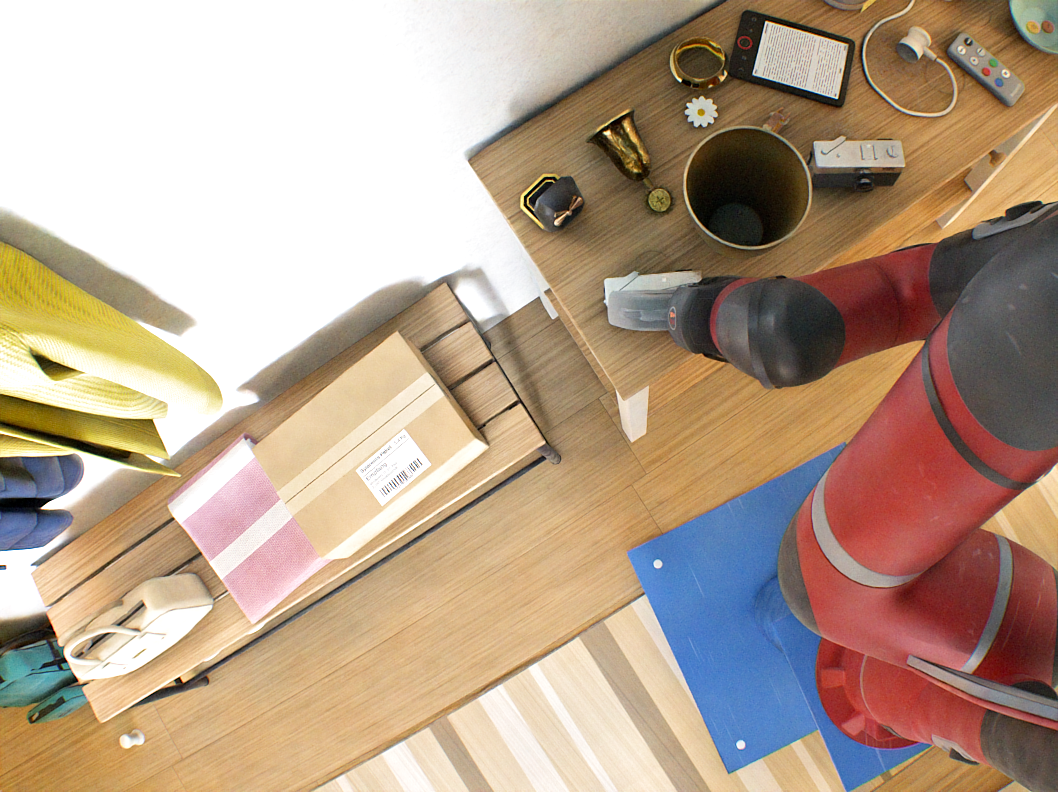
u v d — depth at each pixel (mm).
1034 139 1889
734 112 1158
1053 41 1110
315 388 1536
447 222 1368
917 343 1852
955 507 467
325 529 1358
